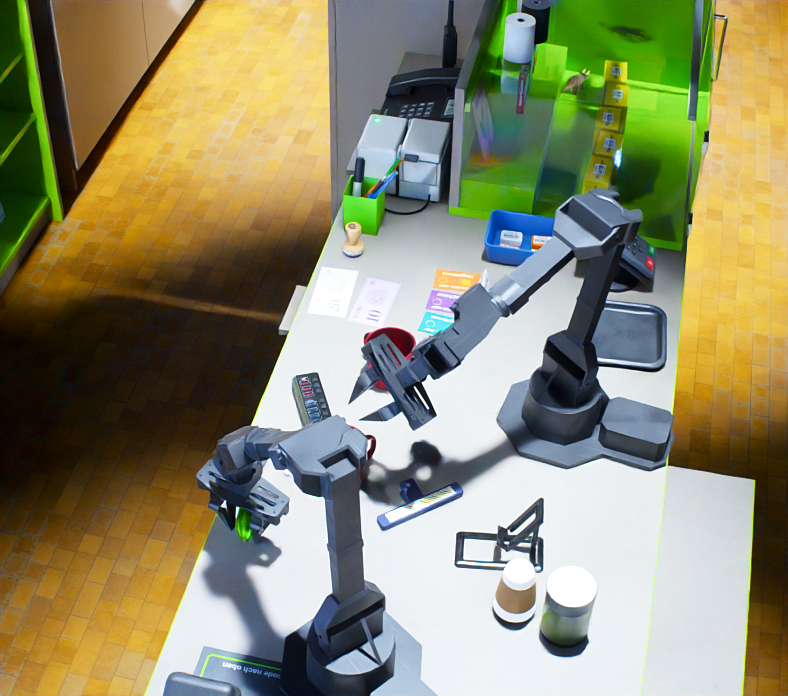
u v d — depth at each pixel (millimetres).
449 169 2759
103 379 3663
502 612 1943
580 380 2125
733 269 4040
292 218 4186
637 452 2175
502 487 2150
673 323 2438
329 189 4297
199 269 4004
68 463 3437
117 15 4296
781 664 3008
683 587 2306
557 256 1932
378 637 1838
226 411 3582
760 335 3826
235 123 4568
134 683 2960
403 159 2543
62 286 3943
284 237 4117
